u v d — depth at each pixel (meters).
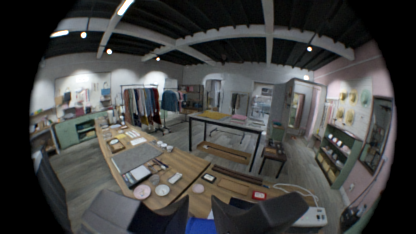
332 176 1.094
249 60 4.025
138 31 1.447
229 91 4.981
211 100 9.615
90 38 0.867
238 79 4.634
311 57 1.983
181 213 0.067
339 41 0.650
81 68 1.362
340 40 0.603
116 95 2.965
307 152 2.457
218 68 4.923
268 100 8.737
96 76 2.013
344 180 0.806
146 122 2.493
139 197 0.352
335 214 0.476
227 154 2.417
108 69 2.357
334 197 0.777
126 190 0.368
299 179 1.492
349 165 0.758
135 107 2.068
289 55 2.359
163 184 0.477
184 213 0.078
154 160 0.657
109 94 2.678
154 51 2.969
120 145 0.741
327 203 0.756
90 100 2.025
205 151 2.456
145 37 1.715
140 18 1.099
